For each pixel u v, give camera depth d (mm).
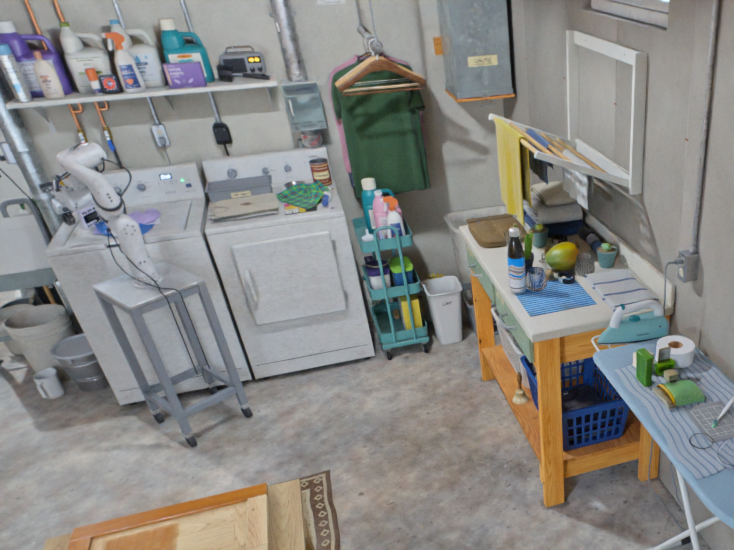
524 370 3384
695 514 2940
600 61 2832
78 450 3495
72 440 3564
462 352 4202
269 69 3778
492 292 3069
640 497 3129
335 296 3798
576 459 3039
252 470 3338
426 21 3916
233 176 3844
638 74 2475
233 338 3769
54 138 3613
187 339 3684
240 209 3557
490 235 3237
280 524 2016
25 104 3255
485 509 3086
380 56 3697
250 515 1994
